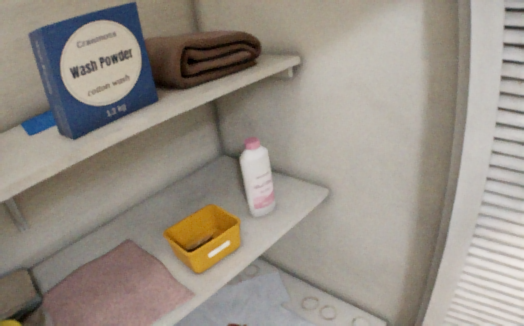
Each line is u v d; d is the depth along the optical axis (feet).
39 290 2.463
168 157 3.659
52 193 2.800
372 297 3.463
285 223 2.879
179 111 2.073
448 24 1.847
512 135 1.491
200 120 3.857
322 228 3.563
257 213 2.992
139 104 2.083
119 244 2.928
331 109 2.832
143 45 2.008
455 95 2.024
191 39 2.258
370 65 2.398
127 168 3.326
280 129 3.364
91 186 3.078
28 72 2.413
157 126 3.472
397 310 3.265
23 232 2.624
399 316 3.278
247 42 2.605
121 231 3.102
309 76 2.839
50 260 2.813
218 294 4.208
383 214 2.908
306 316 3.720
